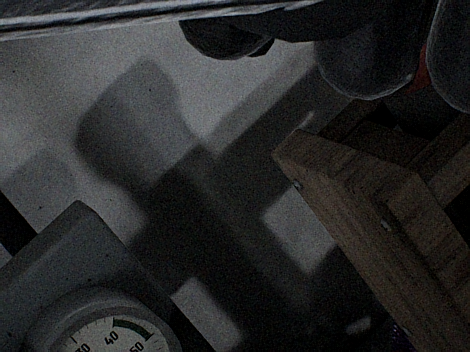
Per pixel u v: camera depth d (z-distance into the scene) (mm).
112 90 688
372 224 472
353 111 523
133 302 518
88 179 693
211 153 723
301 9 88
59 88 674
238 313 754
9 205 624
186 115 710
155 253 721
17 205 678
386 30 160
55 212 689
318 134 526
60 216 538
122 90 690
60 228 528
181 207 722
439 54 148
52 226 535
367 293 792
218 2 80
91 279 529
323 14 89
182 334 554
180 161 715
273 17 90
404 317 546
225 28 168
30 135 673
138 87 694
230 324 753
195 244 731
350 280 784
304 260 766
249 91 725
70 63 674
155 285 544
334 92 750
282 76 732
